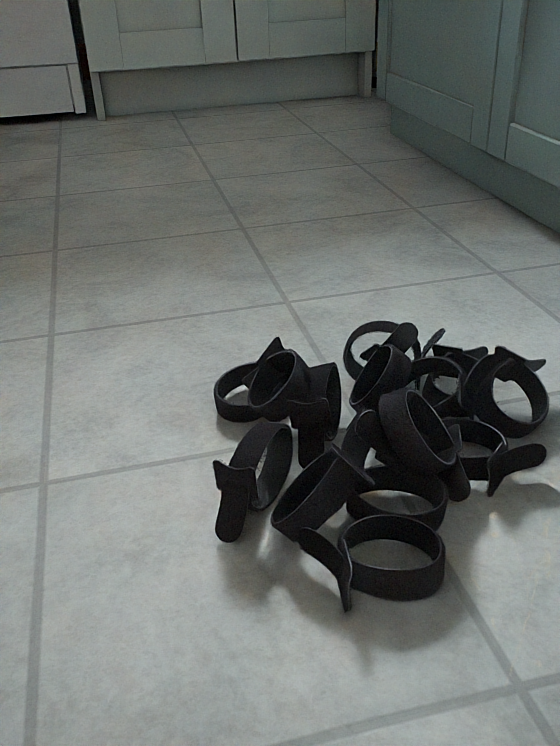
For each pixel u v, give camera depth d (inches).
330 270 34.91
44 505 21.08
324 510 18.38
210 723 15.07
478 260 35.26
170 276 35.00
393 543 19.25
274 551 19.16
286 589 18.04
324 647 16.55
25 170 52.19
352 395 24.47
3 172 51.92
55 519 20.55
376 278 33.91
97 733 14.99
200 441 23.45
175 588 18.20
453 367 23.52
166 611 17.60
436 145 49.88
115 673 16.18
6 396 26.24
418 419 20.91
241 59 64.96
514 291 32.14
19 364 28.20
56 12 61.36
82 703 15.59
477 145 42.02
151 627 17.21
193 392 26.00
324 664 16.17
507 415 22.25
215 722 15.09
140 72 65.93
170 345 29.07
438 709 15.16
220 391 24.99
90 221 42.28
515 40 36.79
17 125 65.04
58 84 64.02
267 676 15.96
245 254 37.07
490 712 15.06
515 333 28.85
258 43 64.67
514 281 33.04
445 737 14.64
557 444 22.64
